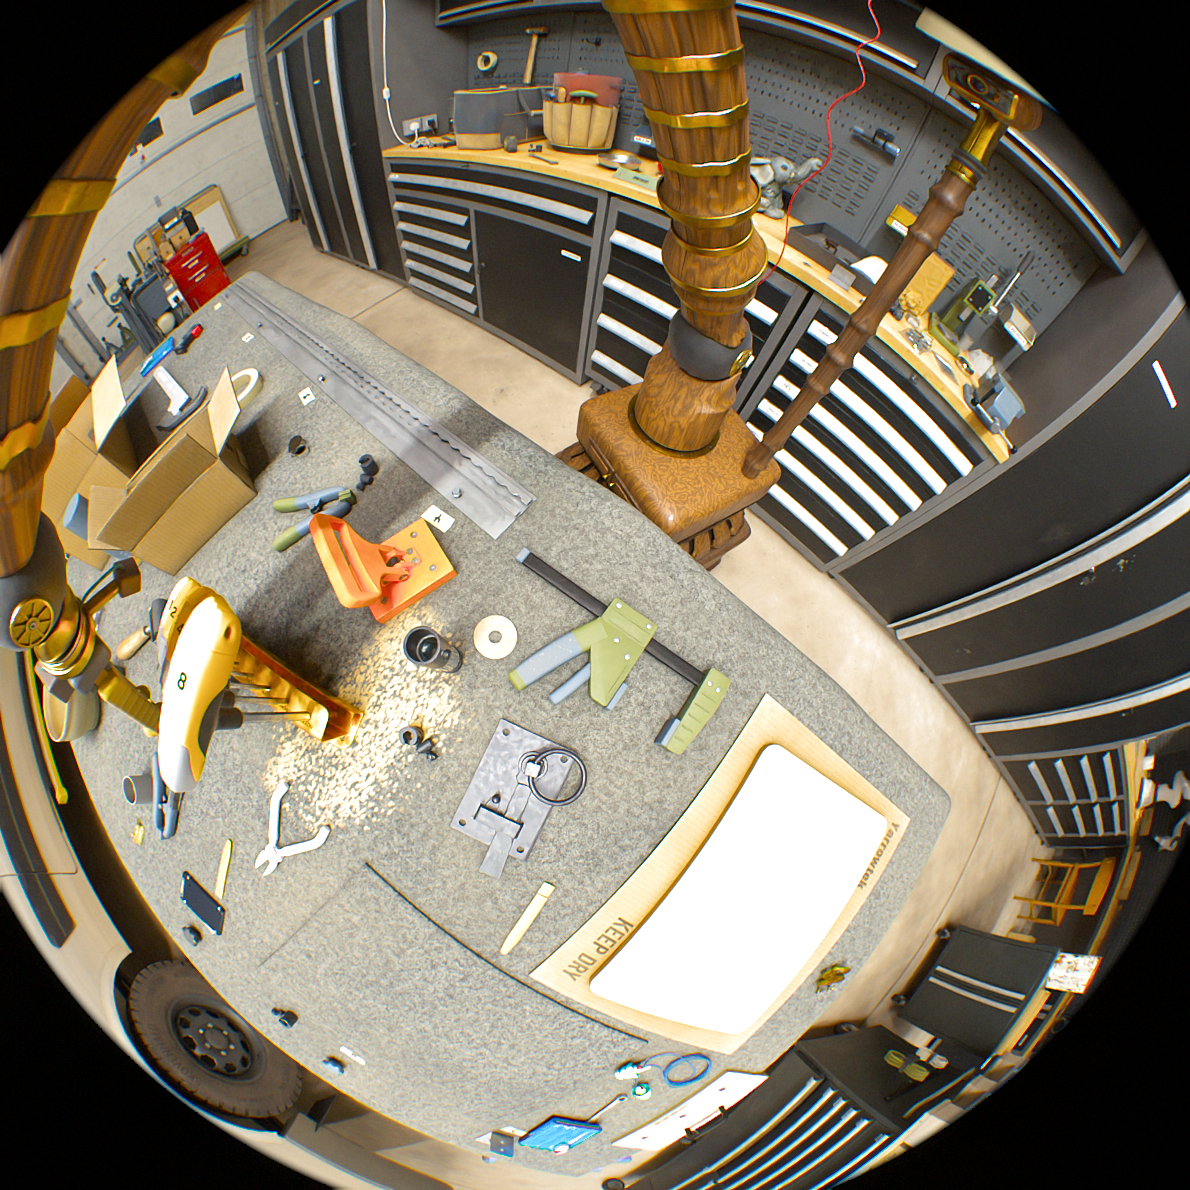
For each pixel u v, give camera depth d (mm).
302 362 605
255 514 493
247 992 213
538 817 403
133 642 366
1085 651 546
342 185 1266
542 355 1627
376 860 362
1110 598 410
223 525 479
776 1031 283
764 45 316
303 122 835
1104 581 421
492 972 319
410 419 571
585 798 420
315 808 372
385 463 543
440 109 915
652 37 82
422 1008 279
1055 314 382
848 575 1337
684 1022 291
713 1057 267
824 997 306
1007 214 299
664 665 484
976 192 331
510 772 418
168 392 545
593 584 511
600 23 420
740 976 323
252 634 434
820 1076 372
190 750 163
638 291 1052
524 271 1266
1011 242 359
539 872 383
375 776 400
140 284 842
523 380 1648
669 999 309
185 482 367
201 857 300
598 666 450
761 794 421
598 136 794
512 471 557
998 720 1022
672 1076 250
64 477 252
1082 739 611
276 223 2401
